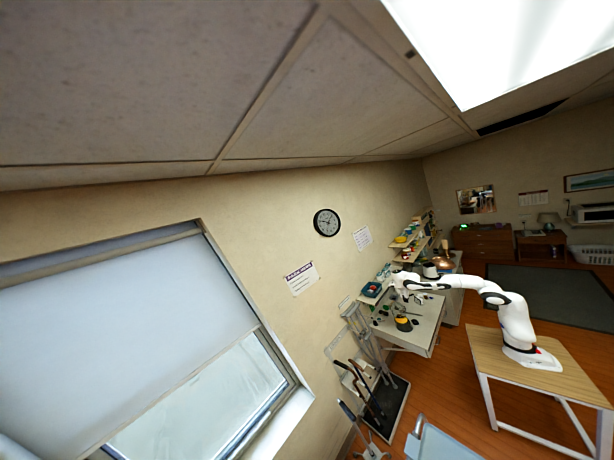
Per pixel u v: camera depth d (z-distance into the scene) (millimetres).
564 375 944
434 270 1949
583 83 1052
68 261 608
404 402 1500
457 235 3331
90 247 667
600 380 1333
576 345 1588
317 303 1269
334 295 1399
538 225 2857
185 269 858
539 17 372
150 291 767
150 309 762
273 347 1172
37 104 268
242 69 304
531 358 1012
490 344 1195
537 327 1830
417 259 2316
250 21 233
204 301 899
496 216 3143
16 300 558
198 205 823
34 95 253
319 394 1204
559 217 2551
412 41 337
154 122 378
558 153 2406
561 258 2645
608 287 2057
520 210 2909
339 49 318
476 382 1519
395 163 2536
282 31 258
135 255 747
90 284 659
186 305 848
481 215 3275
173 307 815
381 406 1505
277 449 969
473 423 1290
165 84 293
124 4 185
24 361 557
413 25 306
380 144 1214
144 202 698
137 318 733
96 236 607
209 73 295
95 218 610
